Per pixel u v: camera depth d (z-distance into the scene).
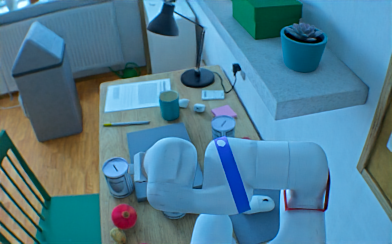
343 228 0.759
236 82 1.520
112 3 2.609
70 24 2.629
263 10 0.691
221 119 1.209
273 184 0.524
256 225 0.978
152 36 2.077
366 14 0.545
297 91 0.579
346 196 0.732
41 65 2.070
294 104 0.567
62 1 2.580
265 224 0.979
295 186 0.521
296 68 0.624
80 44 2.771
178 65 2.249
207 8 0.924
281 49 0.701
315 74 0.621
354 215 0.703
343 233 0.761
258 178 0.521
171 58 2.205
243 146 0.535
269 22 0.718
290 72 0.628
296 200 0.551
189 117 1.392
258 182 0.526
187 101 1.432
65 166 2.248
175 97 1.383
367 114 0.609
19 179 2.156
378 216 0.606
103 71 3.096
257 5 0.693
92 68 2.936
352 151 0.685
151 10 2.180
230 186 0.513
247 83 1.362
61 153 2.351
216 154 0.536
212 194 0.516
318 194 0.543
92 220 1.363
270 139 1.208
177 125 1.320
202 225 0.659
